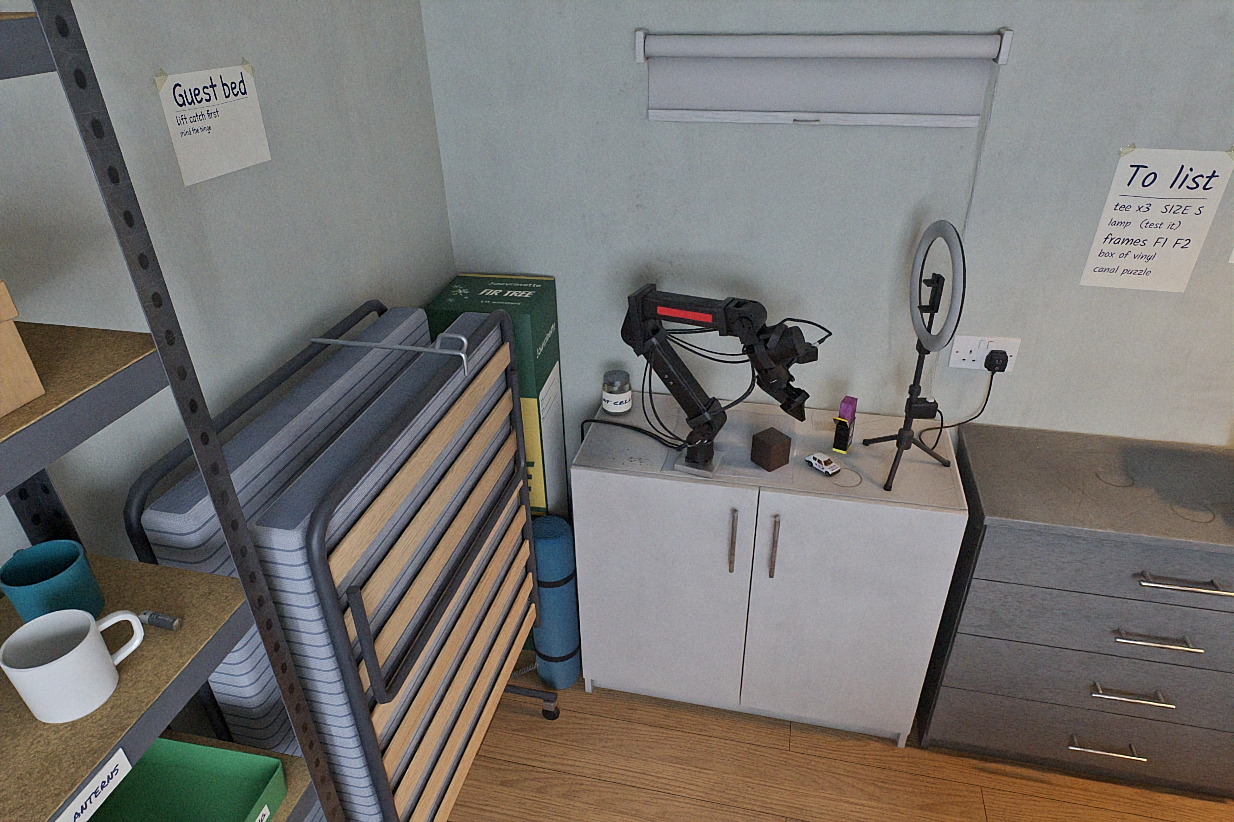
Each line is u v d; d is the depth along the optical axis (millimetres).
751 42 1599
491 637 1689
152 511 1008
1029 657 1813
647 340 1697
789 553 1803
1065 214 1679
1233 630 1653
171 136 1110
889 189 1735
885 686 1946
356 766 1188
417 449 1223
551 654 2171
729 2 1621
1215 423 1833
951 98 1601
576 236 1960
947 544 1693
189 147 1144
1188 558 1591
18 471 612
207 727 1312
